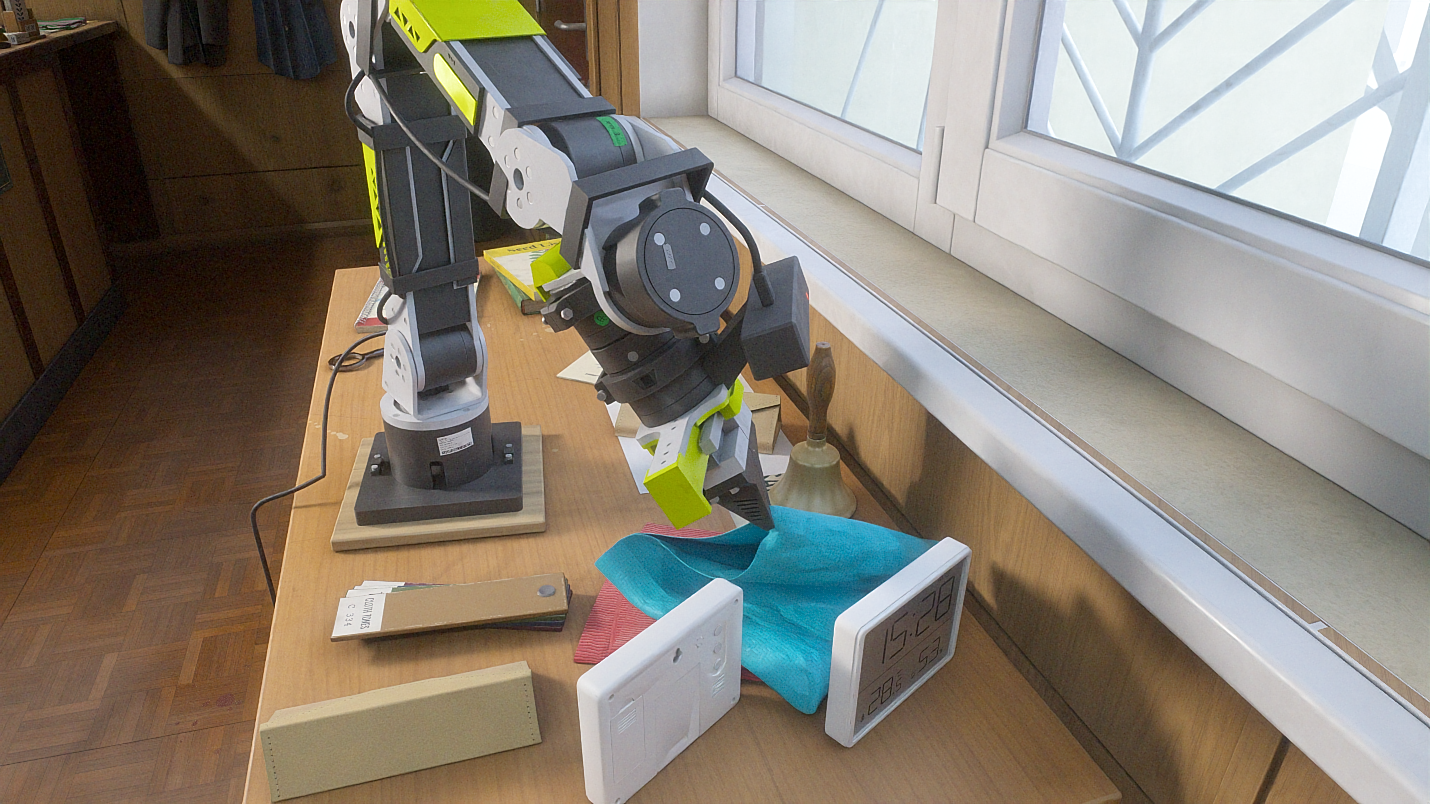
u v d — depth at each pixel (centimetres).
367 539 76.3
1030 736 59.3
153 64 353.8
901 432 84.9
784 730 59.7
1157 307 66.5
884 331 77.9
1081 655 62.9
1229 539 51.1
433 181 69.2
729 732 59.5
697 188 49.7
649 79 166.3
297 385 270.1
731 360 52.0
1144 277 67.4
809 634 64.2
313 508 82.2
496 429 90.1
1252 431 62.0
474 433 80.1
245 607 180.2
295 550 76.5
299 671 63.8
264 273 359.7
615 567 68.7
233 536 201.6
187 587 185.4
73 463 228.5
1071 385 68.9
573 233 46.0
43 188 264.6
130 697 157.8
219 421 249.5
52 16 336.4
